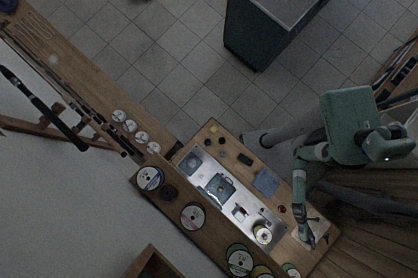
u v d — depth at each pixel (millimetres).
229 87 2569
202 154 1602
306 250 1525
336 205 1838
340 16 2691
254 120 2516
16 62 1272
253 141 2180
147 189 938
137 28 2669
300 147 1432
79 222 505
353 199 1446
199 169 1587
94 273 414
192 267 768
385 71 2438
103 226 564
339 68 2601
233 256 902
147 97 2552
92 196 650
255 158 1610
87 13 2695
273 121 2515
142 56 2620
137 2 2715
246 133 2191
